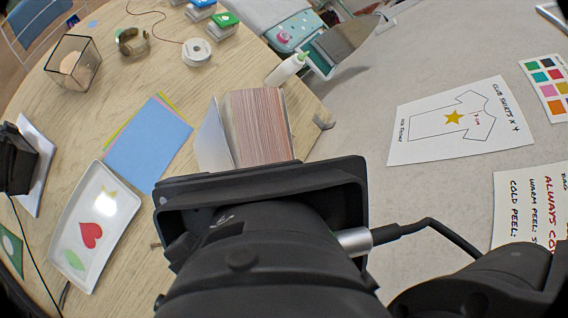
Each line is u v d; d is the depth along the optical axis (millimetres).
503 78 124
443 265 100
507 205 75
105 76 224
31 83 110
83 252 162
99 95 218
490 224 84
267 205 57
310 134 457
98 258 177
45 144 140
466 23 245
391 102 330
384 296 121
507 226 66
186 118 308
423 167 188
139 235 234
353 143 341
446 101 210
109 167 223
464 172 137
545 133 51
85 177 188
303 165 81
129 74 252
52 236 120
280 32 488
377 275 144
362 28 428
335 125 451
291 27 537
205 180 79
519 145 83
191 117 313
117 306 168
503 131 108
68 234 151
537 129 63
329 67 623
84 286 137
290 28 534
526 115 81
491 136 122
